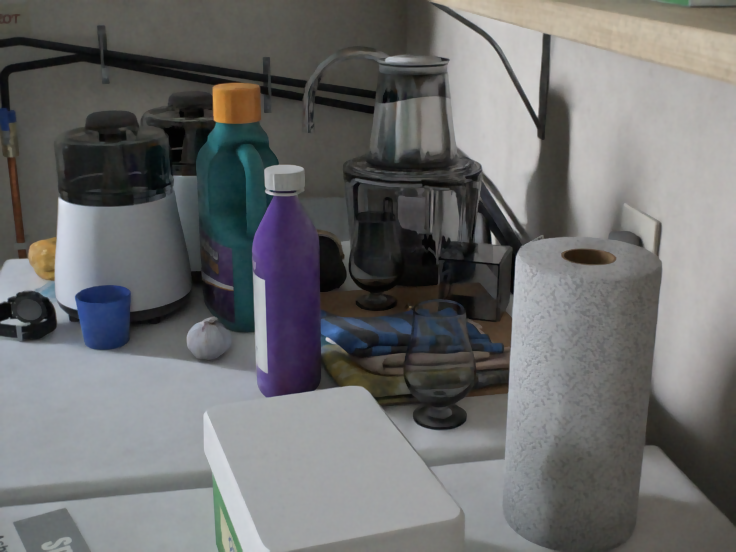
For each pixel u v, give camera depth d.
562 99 1.351
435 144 1.346
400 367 1.065
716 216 0.983
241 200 1.224
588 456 0.764
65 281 1.231
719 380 0.996
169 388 1.077
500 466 0.922
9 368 1.126
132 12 2.085
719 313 0.988
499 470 0.915
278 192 1.004
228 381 1.094
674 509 0.854
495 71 1.621
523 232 1.535
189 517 0.842
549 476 0.778
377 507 0.636
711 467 1.021
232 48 2.145
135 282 1.216
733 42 0.449
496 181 1.649
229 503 0.679
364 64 2.208
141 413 1.022
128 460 0.932
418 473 0.675
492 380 1.067
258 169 1.167
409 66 1.320
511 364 0.797
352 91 2.185
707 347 1.015
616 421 0.757
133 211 1.201
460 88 1.822
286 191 1.002
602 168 1.238
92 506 0.858
